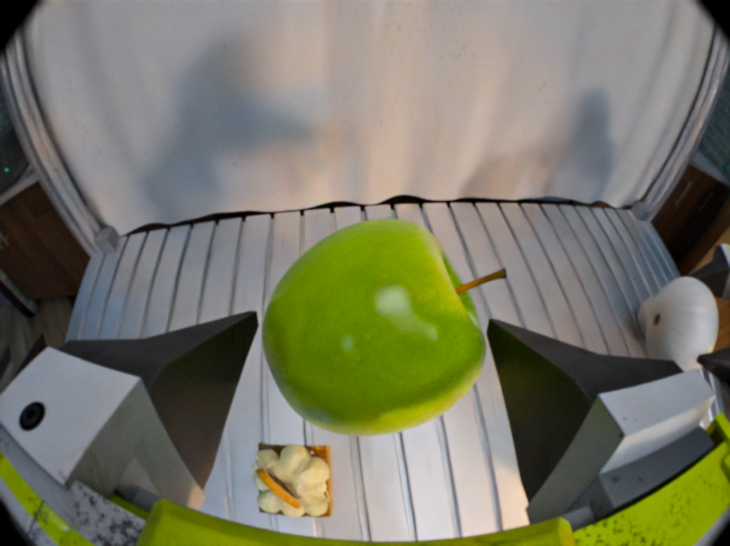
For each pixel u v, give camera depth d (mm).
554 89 372
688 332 139
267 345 101
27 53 121
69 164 339
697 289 142
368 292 83
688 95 310
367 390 81
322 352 84
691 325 137
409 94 398
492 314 437
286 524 274
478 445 335
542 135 450
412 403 83
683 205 1098
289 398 98
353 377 81
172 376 54
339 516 285
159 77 295
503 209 562
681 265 1393
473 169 519
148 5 197
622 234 558
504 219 560
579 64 331
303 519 280
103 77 250
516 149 478
